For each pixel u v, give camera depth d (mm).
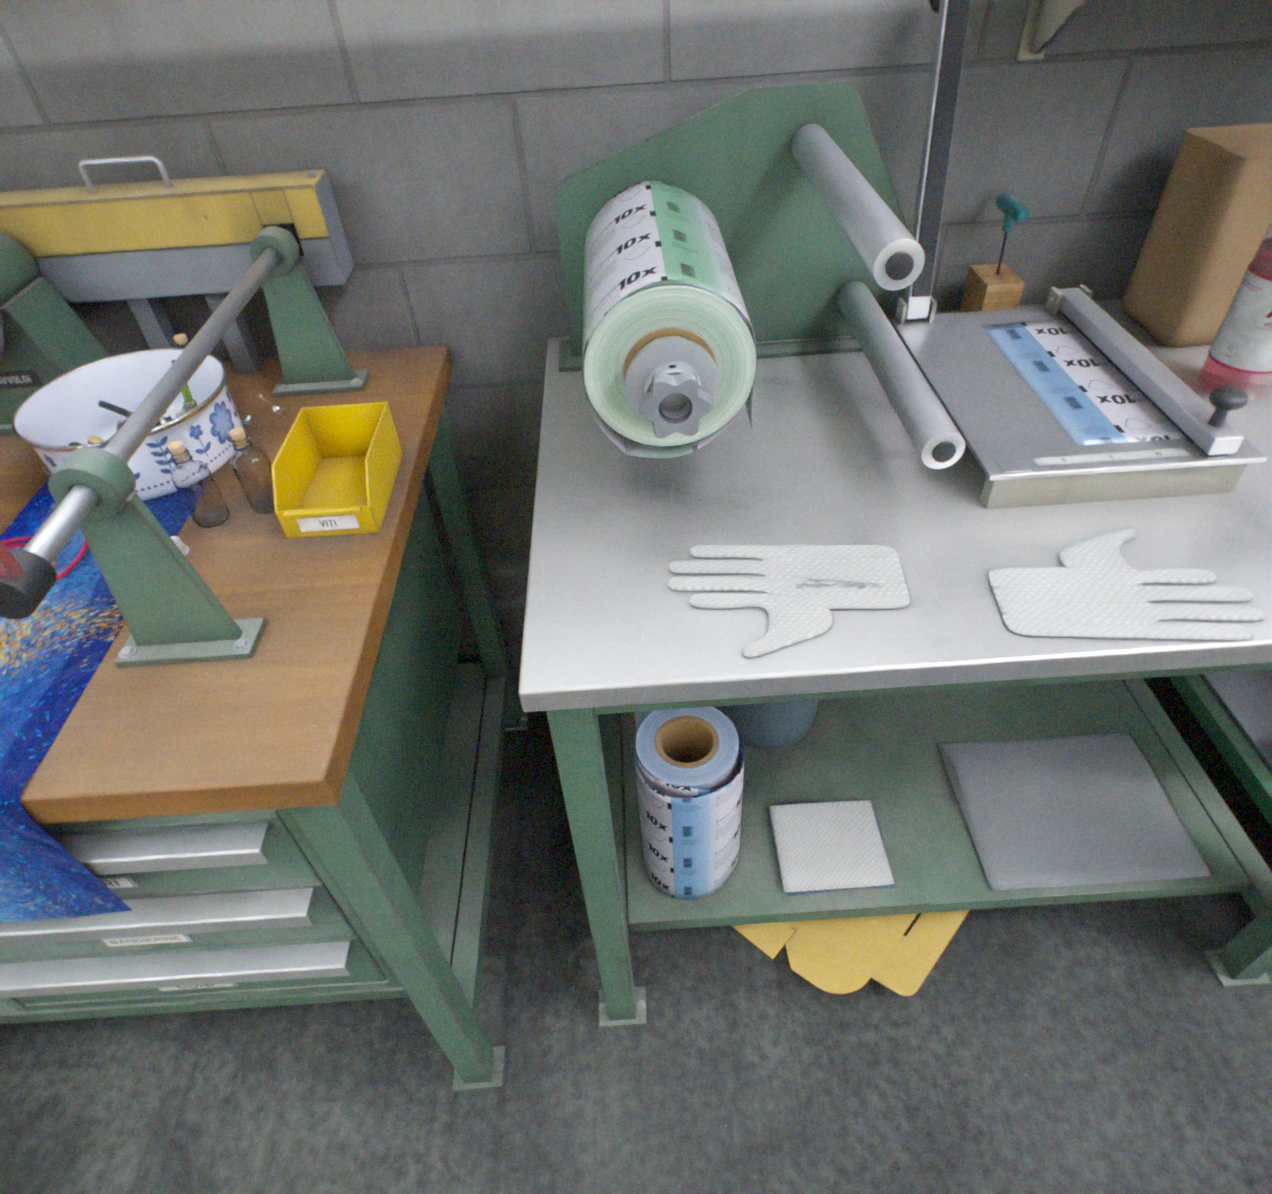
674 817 1133
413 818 1113
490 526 1502
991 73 1035
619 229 865
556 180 1099
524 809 1646
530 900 1503
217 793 668
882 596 780
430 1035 1339
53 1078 1321
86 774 678
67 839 754
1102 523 848
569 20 977
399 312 1216
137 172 1070
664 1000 1361
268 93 1016
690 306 743
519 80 1018
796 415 1037
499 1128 1237
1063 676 775
